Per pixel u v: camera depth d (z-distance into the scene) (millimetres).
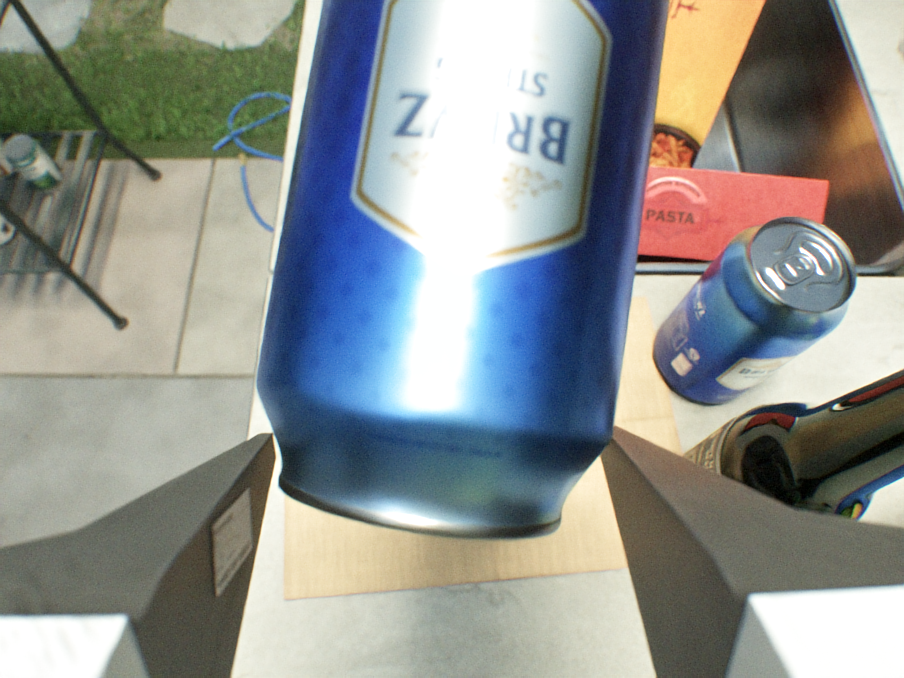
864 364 414
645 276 441
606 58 98
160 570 76
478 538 97
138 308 1453
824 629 64
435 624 352
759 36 671
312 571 358
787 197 444
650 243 454
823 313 294
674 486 98
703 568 79
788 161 615
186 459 1315
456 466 93
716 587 76
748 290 304
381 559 361
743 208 446
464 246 91
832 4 549
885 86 512
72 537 84
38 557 79
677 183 446
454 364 90
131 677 66
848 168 526
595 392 101
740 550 78
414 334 90
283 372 99
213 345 1417
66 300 1461
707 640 78
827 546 78
